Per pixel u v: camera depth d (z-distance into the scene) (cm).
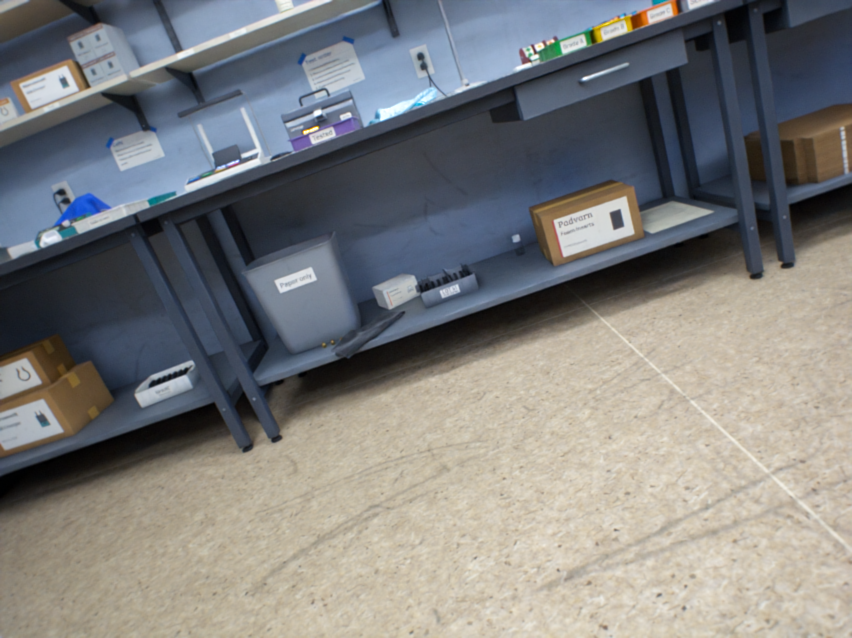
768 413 128.5
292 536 146.8
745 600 89.3
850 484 102.6
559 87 167.9
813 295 170.3
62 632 140.8
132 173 233.6
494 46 226.1
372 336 198.2
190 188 192.3
